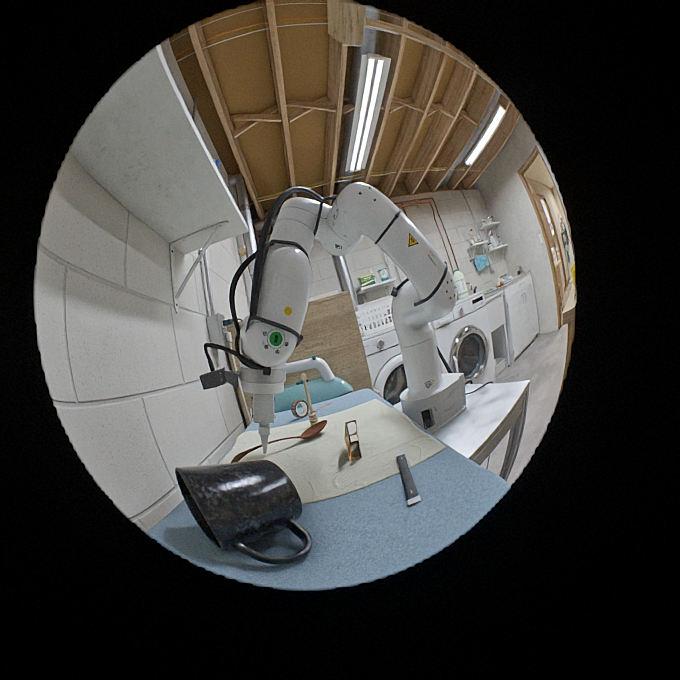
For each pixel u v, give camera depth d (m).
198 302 0.809
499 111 0.921
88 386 0.213
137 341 0.409
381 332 1.818
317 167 2.438
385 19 0.544
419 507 0.126
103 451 0.176
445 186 3.028
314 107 1.433
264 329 0.326
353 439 0.349
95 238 0.299
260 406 0.355
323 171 2.532
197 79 0.981
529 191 1.637
